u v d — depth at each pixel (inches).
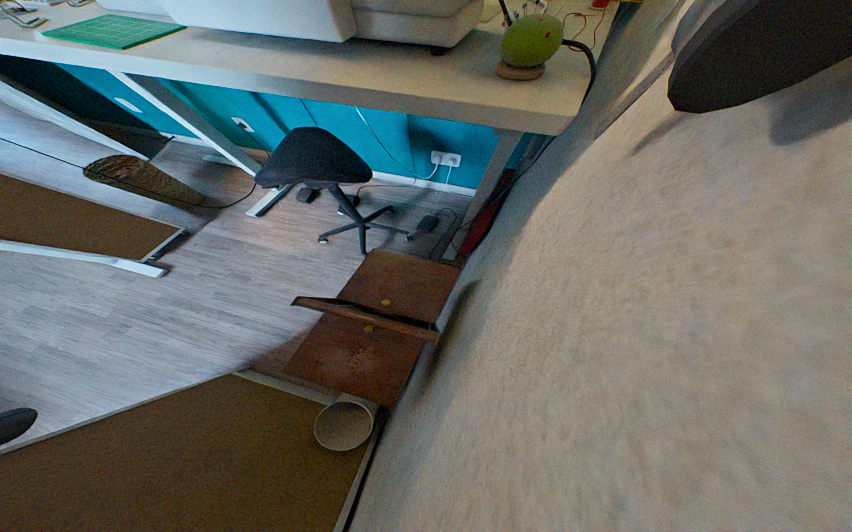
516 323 6.48
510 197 25.34
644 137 5.15
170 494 13.45
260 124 40.94
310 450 19.49
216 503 13.59
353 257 40.27
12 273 38.99
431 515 5.40
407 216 44.57
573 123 13.54
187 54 9.90
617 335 3.14
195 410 20.81
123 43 10.17
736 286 2.17
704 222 2.80
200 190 48.01
